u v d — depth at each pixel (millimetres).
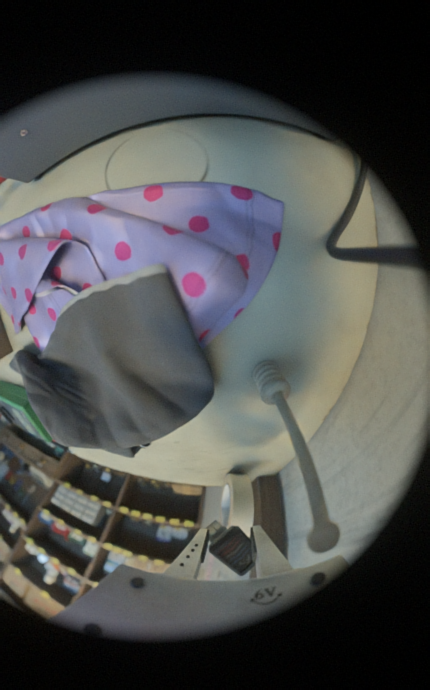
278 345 88
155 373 101
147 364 99
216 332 95
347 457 59
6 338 158
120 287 82
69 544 654
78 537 612
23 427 214
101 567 485
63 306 96
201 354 83
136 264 81
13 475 1175
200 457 174
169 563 476
